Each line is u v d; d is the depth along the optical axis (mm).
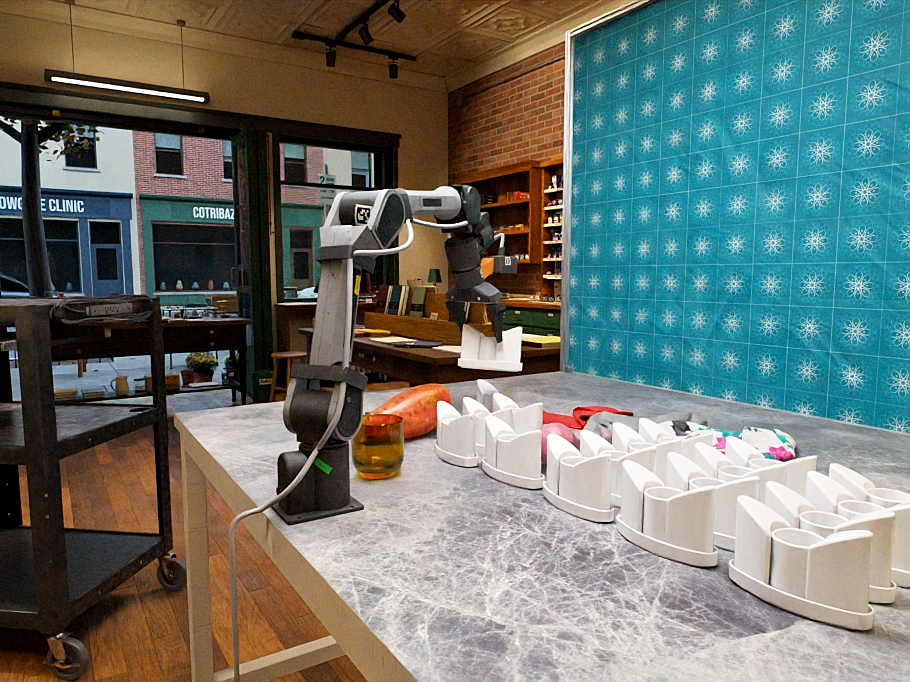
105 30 5344
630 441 908
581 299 1914
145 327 4947
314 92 6367
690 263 1583
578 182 1896
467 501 851
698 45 1528
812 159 1319
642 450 804
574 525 769
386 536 737
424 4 5156
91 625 2083
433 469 990
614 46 1749
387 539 729
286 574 779
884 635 535
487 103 6586
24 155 8106
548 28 5582
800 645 521
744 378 1477
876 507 665
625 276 1763
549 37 5680
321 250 831
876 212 1223
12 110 5167
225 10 5227
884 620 558
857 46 1235
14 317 1685
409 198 939
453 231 1122
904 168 1180
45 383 1717
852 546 538
